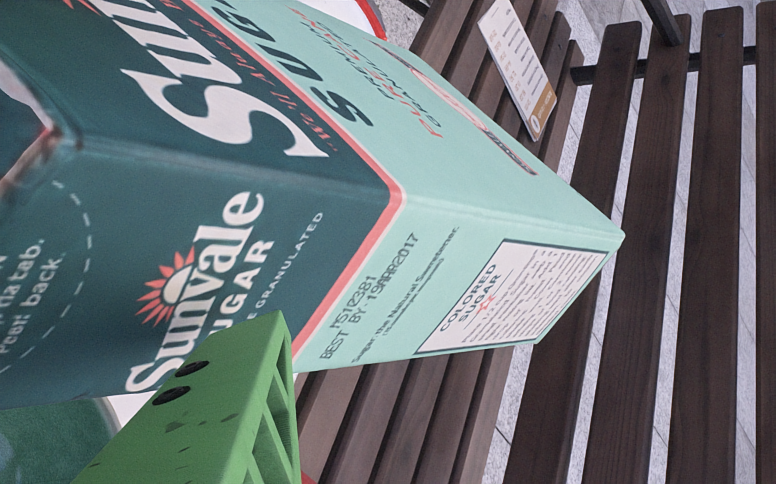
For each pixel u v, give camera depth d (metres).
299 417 0.809
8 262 0.081
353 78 0.157
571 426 0.993
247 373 0.078
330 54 0.162
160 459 0.061
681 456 0.913
